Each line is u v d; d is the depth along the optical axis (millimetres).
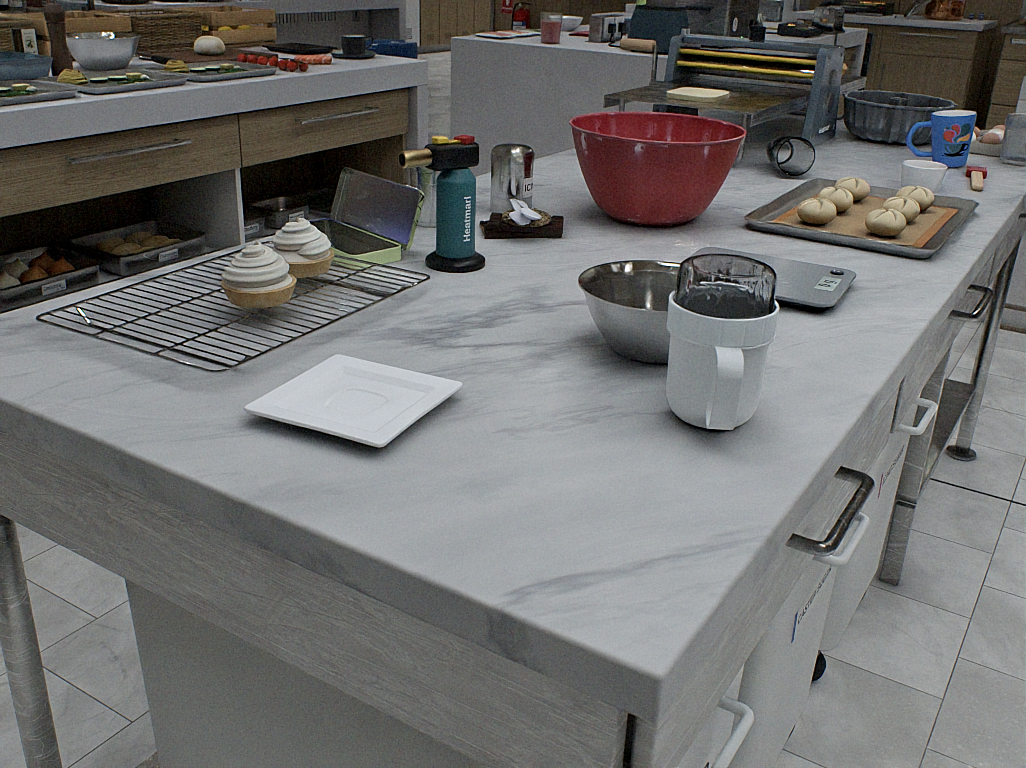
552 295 1276
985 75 6954
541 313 1212
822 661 1897
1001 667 1982
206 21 3407
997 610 2155
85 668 1889
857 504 980
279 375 1015
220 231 2951
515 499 805
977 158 2260
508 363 1065
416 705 801
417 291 1273
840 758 1743
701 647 676
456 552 732
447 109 8312
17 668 1203
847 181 1773
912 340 1170
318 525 759
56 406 932
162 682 1223
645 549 744
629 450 890
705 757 1134
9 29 2818
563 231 1563
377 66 3167
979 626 2101
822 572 1492
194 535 895
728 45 2364
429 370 1040
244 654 1098
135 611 1199
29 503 1043
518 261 1408
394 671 802
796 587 1344
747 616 860
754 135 2443
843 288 1285
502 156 1602
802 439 922
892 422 1333
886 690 1908
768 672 1356
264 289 1125
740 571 723
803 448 905
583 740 711
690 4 4121
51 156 2325
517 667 723
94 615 2036
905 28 6607
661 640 647
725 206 1753
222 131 2737
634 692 629
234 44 3518
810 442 916
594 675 643
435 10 12210
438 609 705
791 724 1639
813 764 1728
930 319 1243
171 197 3021
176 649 1176
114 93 2455
